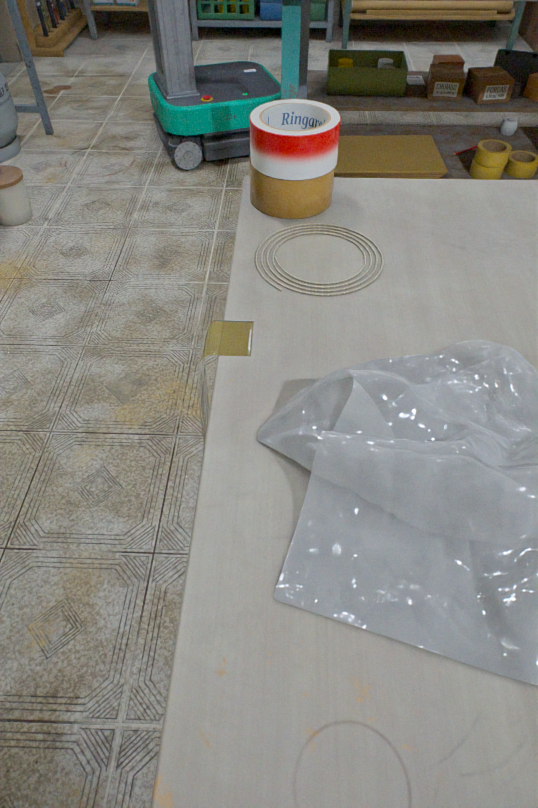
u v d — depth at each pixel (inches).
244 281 22.25
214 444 16.73
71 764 37.90
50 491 52.49
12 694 40.81
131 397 60.56
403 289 21.89
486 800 10.88
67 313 70.23
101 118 111.30
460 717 11.84
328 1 150.25
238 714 11.87
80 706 40.26
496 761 11.31
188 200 89.38
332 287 21.91
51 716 39.84
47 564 47.57
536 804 10.84
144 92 120.69
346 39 138.80
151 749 38.46
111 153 100.76
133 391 61.16
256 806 10.82
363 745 11.49
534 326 20.38
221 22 141.48
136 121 110.33
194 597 13.58
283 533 14.74
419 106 93.02
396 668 12.49
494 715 11.86
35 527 49.95
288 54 60.36
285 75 61.89
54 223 84.67
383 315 20.81
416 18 136.26
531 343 19.75
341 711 11.91
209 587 13.75
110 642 43.24
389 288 21.93
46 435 57.03
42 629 43.92
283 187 24.35
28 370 63.37
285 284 22.12
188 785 11.04
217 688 12.21
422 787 11.02
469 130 86.53
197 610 13.36
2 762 38.00
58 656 42.56
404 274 22.56
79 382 62.09
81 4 153.36
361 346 19.66
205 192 91.14
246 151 96.58
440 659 12.62
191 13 140.15
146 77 126.83
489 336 20.01
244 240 24.26
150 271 76.31
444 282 22.19
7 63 132.92
